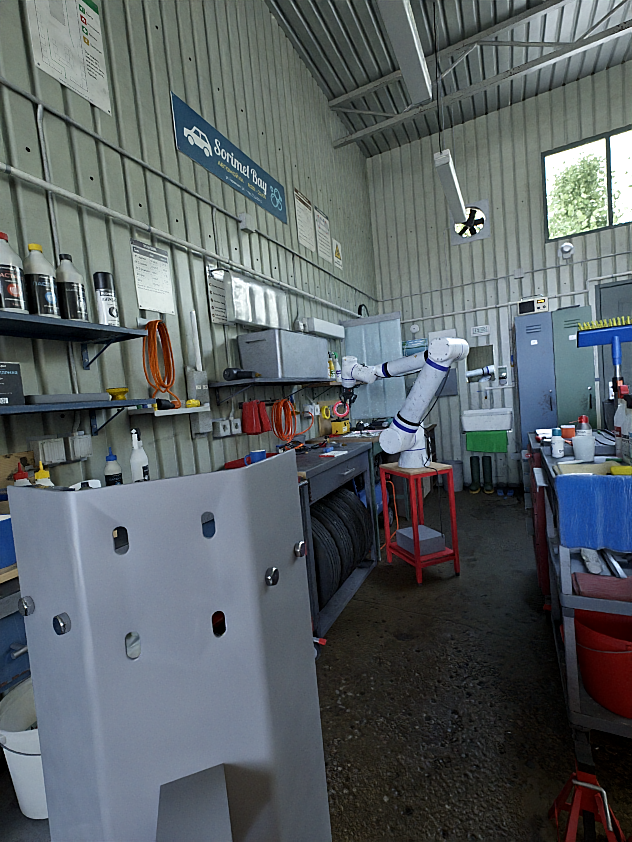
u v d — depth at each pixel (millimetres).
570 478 1123
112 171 1683
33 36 1429
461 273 4573
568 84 3993
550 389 3877
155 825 330
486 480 4514
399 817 1157
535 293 4269
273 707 364
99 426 1563
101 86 1658
